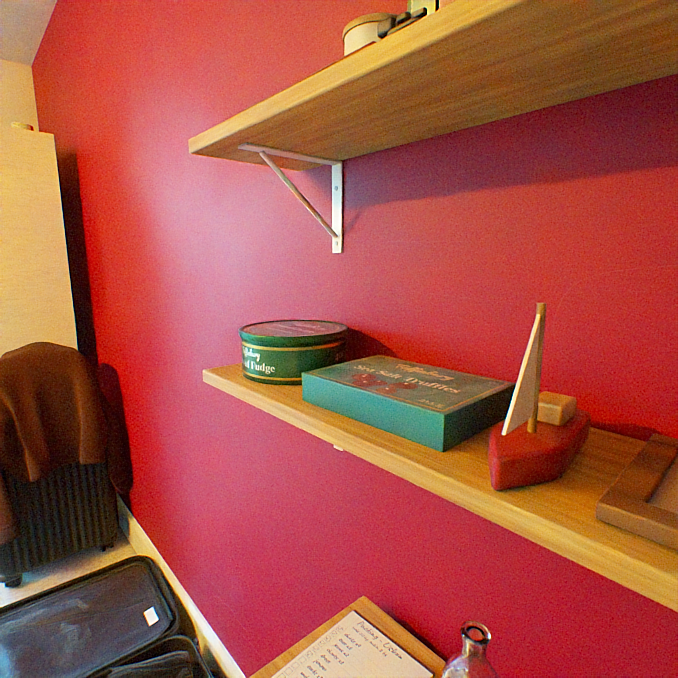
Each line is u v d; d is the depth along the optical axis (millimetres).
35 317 1878
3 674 1234
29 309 1860
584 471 347
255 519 1038
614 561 253
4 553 1645
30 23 2062
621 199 398
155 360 1459
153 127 1226
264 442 960
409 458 371
